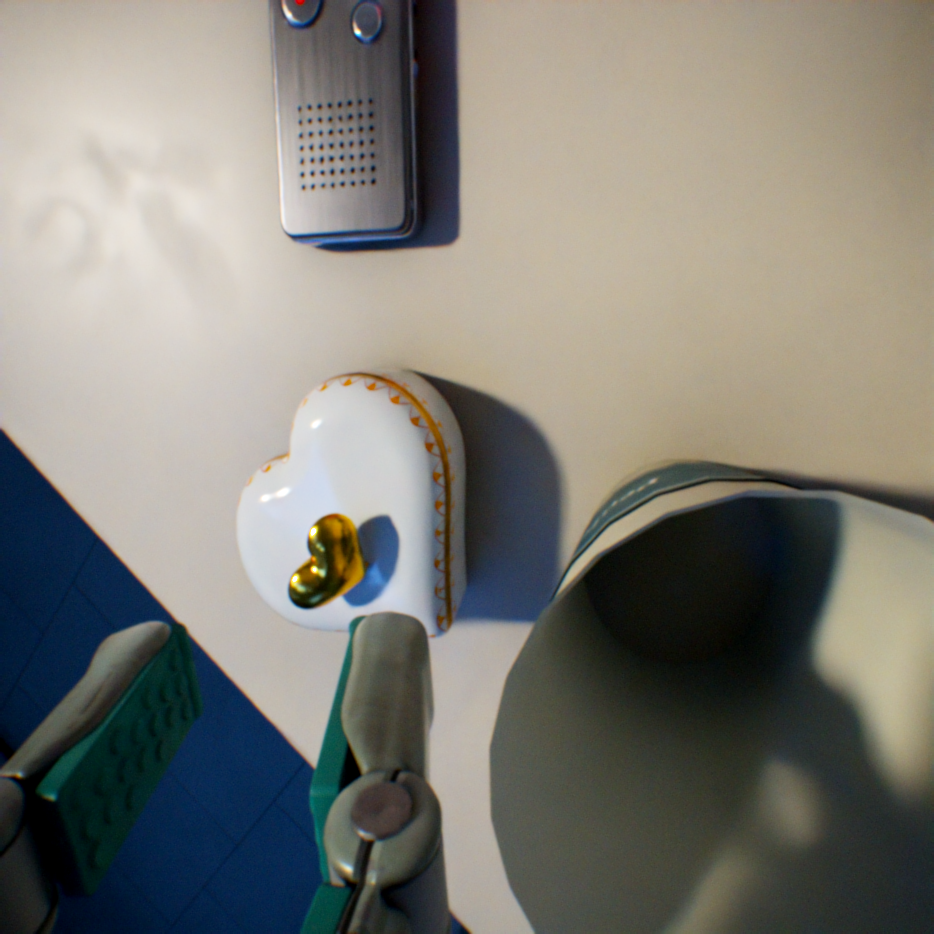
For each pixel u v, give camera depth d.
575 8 0.153
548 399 0.171
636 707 0.158
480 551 0.183
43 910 0.073
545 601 0.181
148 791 0.091
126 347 0.196
